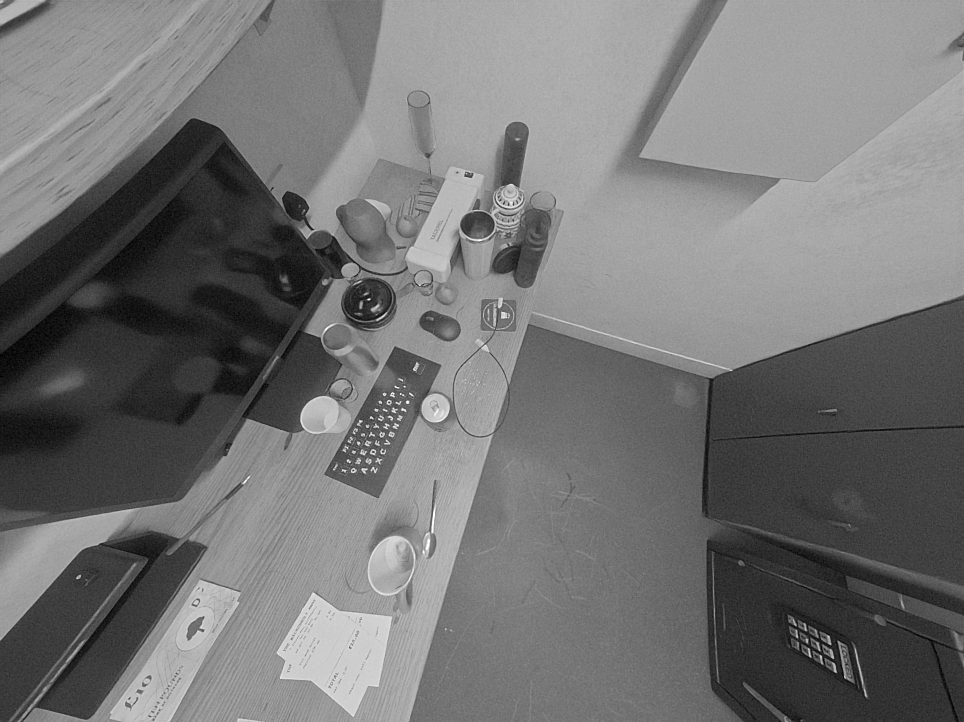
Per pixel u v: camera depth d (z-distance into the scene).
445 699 1.122
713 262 0.931
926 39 0.478
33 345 0.353
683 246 0.910
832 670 0.865
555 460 1.372
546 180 0.857
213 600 0.586
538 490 1.330
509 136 0.708
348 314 0.702
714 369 1.428
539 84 0.680
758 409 1.198
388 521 0.628
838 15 0.470
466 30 0.650
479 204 0.890
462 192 0.840
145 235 0.396
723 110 0.564
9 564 0.531
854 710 0.840
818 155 0.590
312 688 0.554
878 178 0.680
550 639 1.172
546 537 1.273
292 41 0.651
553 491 1.329
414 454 0.671
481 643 1.165
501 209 0.768
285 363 0.726
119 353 0.410
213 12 0.298
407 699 0.548
